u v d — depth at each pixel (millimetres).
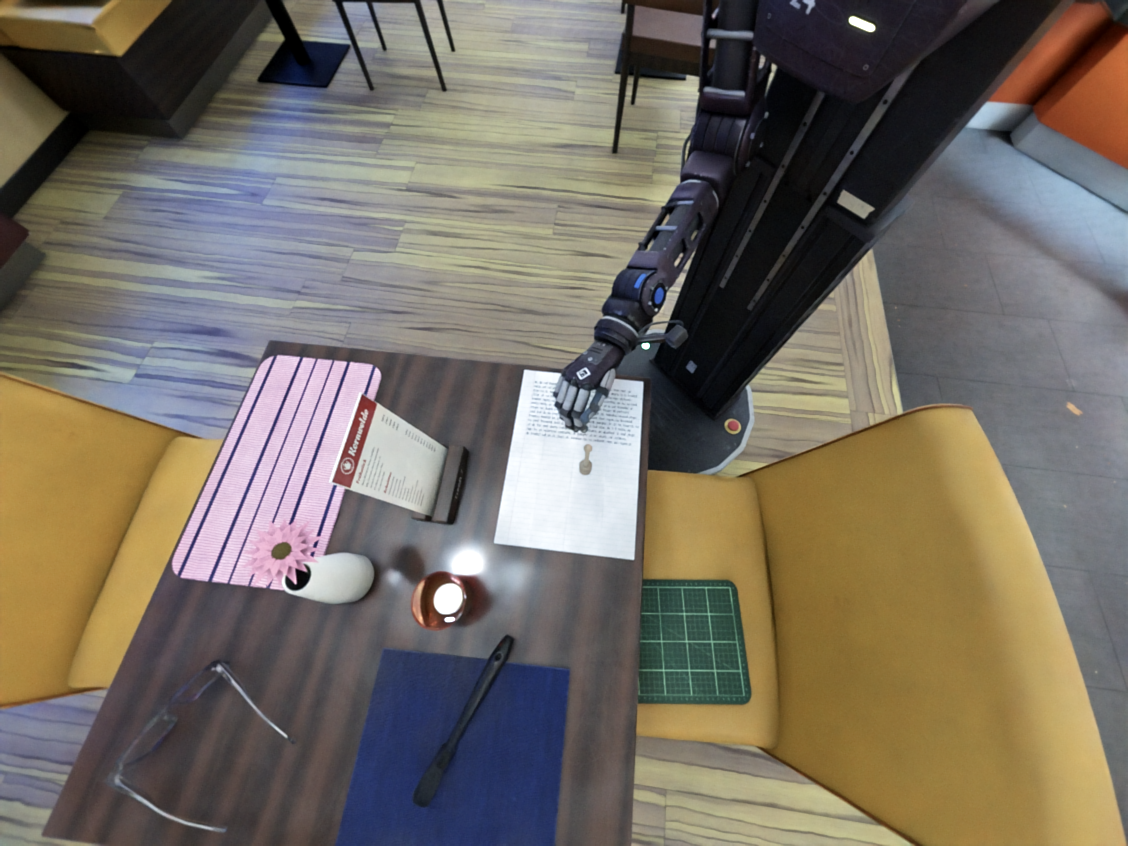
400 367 706
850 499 679
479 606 565
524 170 1959
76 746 1116
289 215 1850
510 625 556
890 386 1524
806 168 592
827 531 721
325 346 722
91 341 1599
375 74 2241
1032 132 1942
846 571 676
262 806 484
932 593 544
